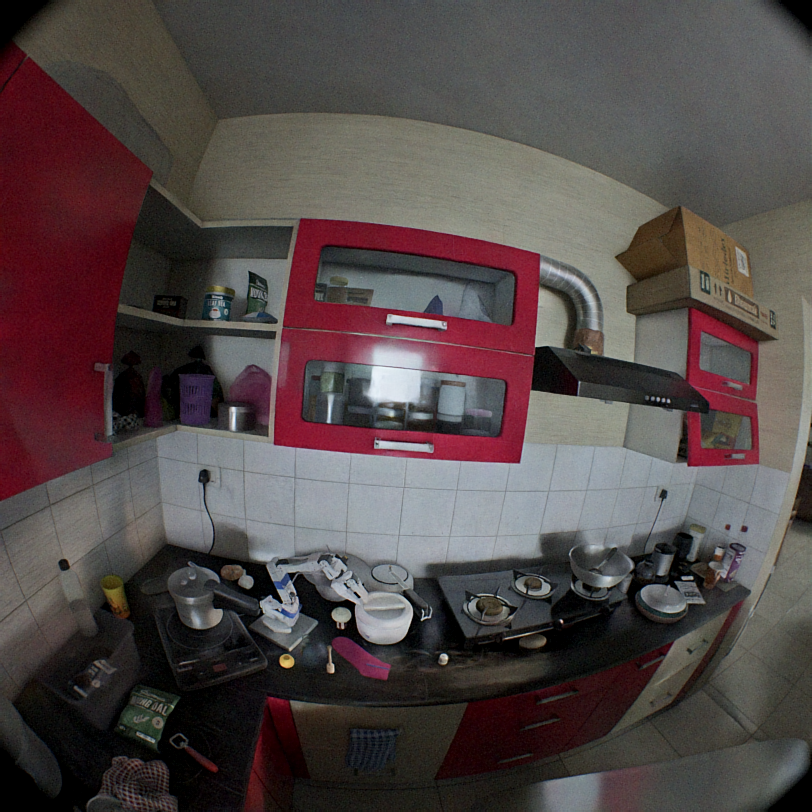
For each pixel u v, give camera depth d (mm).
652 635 772
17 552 314
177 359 1035
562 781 305
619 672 728
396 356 815
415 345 819
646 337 1189
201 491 1094
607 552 1078
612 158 1042
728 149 631
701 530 1220
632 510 1344
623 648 745
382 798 633
